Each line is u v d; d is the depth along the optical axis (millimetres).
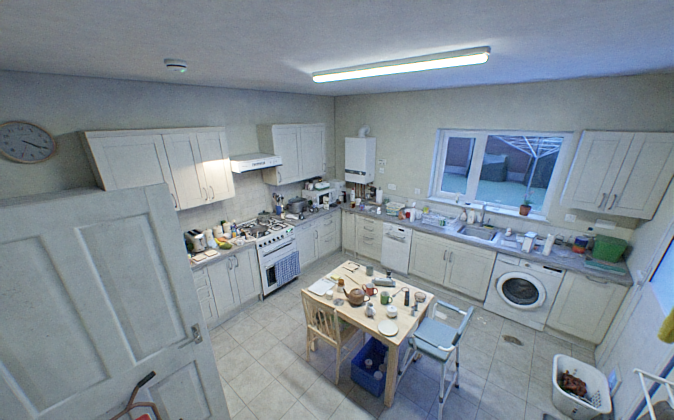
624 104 2337
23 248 998
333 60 1563
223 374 2417
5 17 858
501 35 1098
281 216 3594
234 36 1081
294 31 1024
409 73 2069
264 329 2925
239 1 754
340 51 1347
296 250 3628
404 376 2385
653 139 2089
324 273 3958
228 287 2910
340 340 2164
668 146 2056
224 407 1912
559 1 772
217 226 3060
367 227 3957
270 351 2650
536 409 2109
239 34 1055
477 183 3445
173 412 1633
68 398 1229
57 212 1033
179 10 814
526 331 2868
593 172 2374
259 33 1045
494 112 2971
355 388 2283
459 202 3583
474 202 3531
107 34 1041
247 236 3087
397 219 3583
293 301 3364
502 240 2948
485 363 2503
